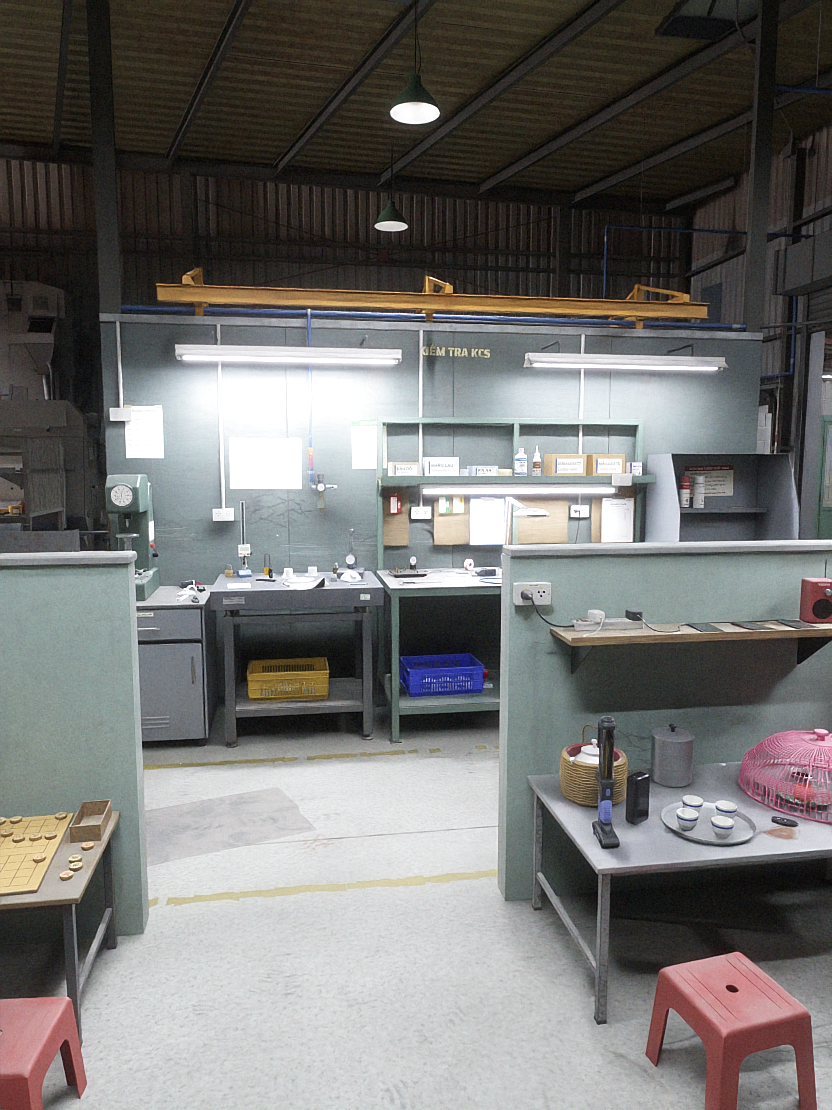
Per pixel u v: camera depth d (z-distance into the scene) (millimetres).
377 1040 2059
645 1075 1942
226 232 10152
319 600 4116
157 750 4129
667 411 5043
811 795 2314
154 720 4091
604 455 4778
